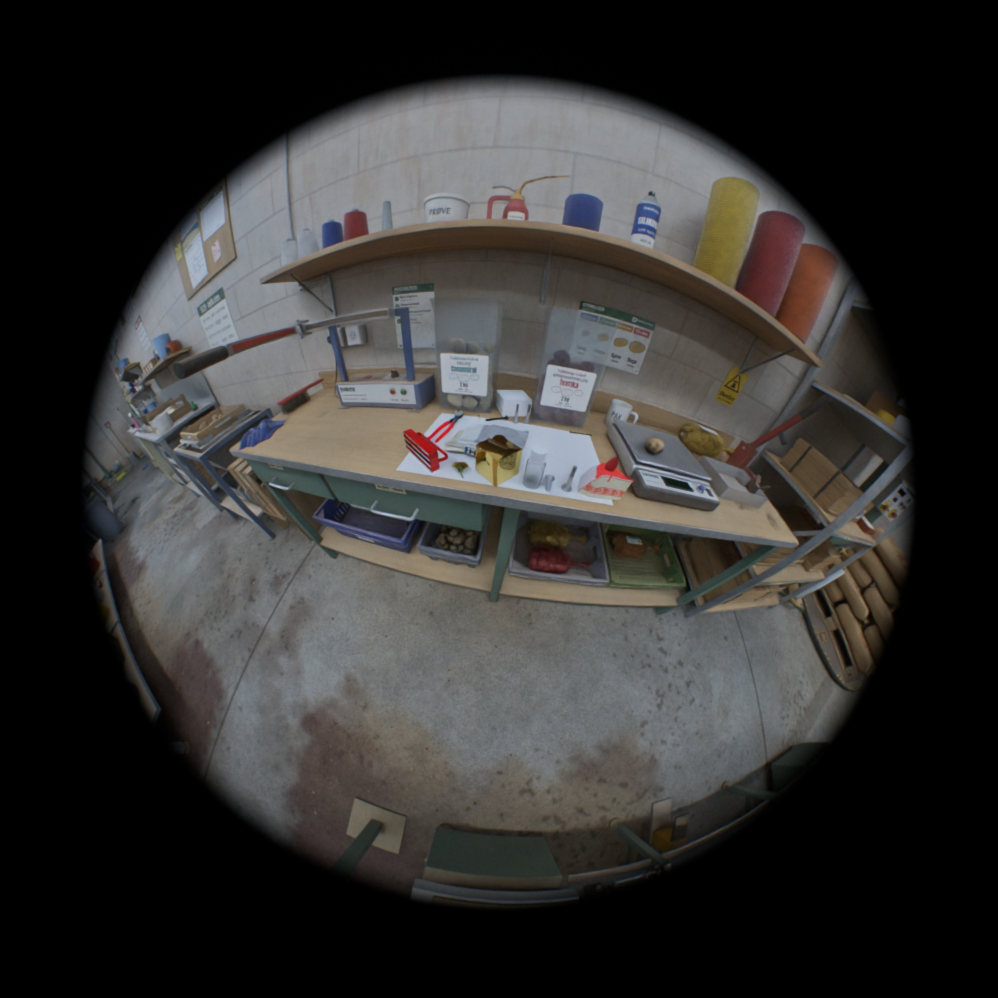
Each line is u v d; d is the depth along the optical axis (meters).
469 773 0.496
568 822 0.325
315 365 0.810
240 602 0.779
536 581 0.999
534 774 0.501
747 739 0.390
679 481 0.445
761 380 0.519
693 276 0.288
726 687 0.652
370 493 0.520
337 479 0.502
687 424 0.714
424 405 0.692
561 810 0.371
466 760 0.537
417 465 0.471
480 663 0.859
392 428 0.589
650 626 0.991
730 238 0.191
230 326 0.587
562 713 0.699
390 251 0.429
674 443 0.567
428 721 0.642
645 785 0.396
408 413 0.665
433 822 0.316
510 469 0.441
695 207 0.222
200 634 0.539
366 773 0.420
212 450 0.647
